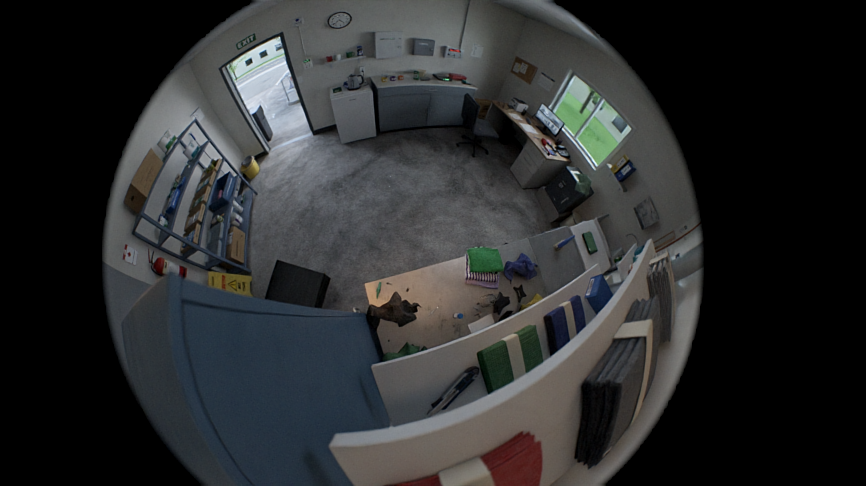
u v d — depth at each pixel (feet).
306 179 7.336
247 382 0.333
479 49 4.511
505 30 2.753
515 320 1.564
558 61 2.443
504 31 2.849
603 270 3.562
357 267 6.250
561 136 5.380
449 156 7.922
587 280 1.703
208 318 0.283
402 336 2.914
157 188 1.592
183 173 2.661
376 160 7.680
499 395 0.463
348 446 0.364
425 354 1.472
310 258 6.286
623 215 3.605
